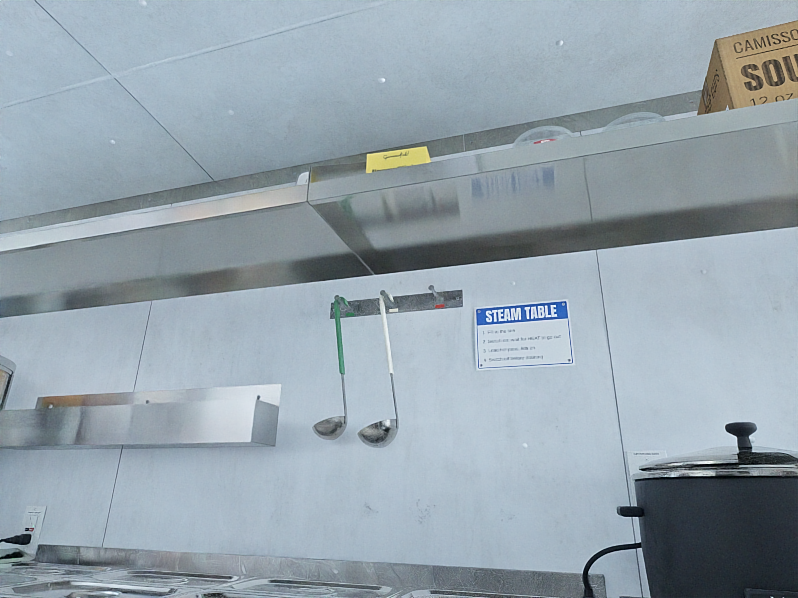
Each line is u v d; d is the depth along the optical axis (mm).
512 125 1359
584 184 1002
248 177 1582
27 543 1345
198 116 1385
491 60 1190
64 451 1431
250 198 1048
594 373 1084
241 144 1473
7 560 1257
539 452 1063
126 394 1433
